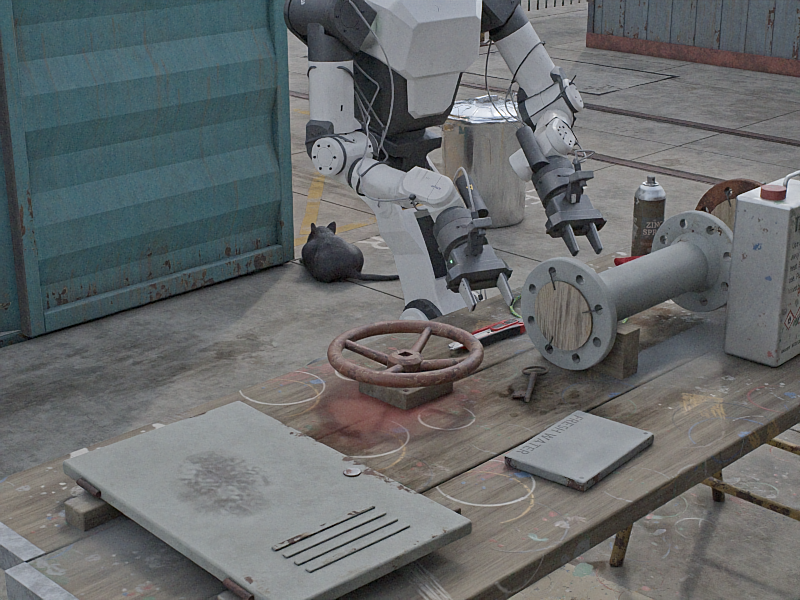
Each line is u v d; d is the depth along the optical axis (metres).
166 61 4.557
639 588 3.018
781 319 2.227
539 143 2.708
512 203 5.622
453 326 2.229
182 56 4.601
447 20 2.716
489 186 5.554
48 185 4.364
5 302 4.433
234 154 4.884
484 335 2.367
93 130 4.416
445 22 2.715
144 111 4.530
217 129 4.805
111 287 4.640
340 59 2.639
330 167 2.653
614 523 1.808
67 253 4.446
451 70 2.786
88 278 4.563
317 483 1.774
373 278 5.000
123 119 4.483
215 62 4.696
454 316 2.502
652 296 2.298
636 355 2.230
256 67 4.828
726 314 2.297
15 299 4.440
